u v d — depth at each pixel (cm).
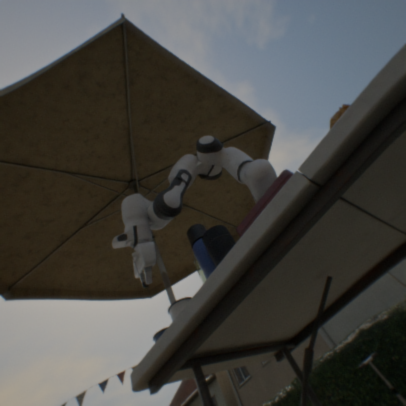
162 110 182.6
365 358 555.9
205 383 69.7
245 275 56.3
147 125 190.4
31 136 158.0
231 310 58.7
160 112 183.6
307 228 49.3
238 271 55.3
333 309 97.0
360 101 42.3
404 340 520.7
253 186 93.0
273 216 49.8
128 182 230.9
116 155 202.1
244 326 76.5
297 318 92.1
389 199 62.2
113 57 147.5
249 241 52.8
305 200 48.6
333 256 70.3
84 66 142.9
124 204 90.3
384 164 51.7
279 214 48.9
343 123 43.6
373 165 50.4
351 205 57.1
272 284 66.1
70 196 203.4
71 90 148.6
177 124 194.4
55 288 233.4
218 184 246.7
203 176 121.8
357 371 562.8
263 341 93.1
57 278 231.3
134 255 86.7
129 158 211.6
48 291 228.9
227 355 81.2
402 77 39.0
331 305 97.9
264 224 50.9
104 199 225.9
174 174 103.3
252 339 86.8
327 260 70.4
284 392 665.2
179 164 110.5
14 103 140.8
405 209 69.4
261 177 89.1
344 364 580.0
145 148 207.1
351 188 52.4
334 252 68.9
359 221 63.3
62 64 137.1
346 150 44.2
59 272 230.4
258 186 91.8
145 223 88.6
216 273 57.8
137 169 224.0
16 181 173.4
